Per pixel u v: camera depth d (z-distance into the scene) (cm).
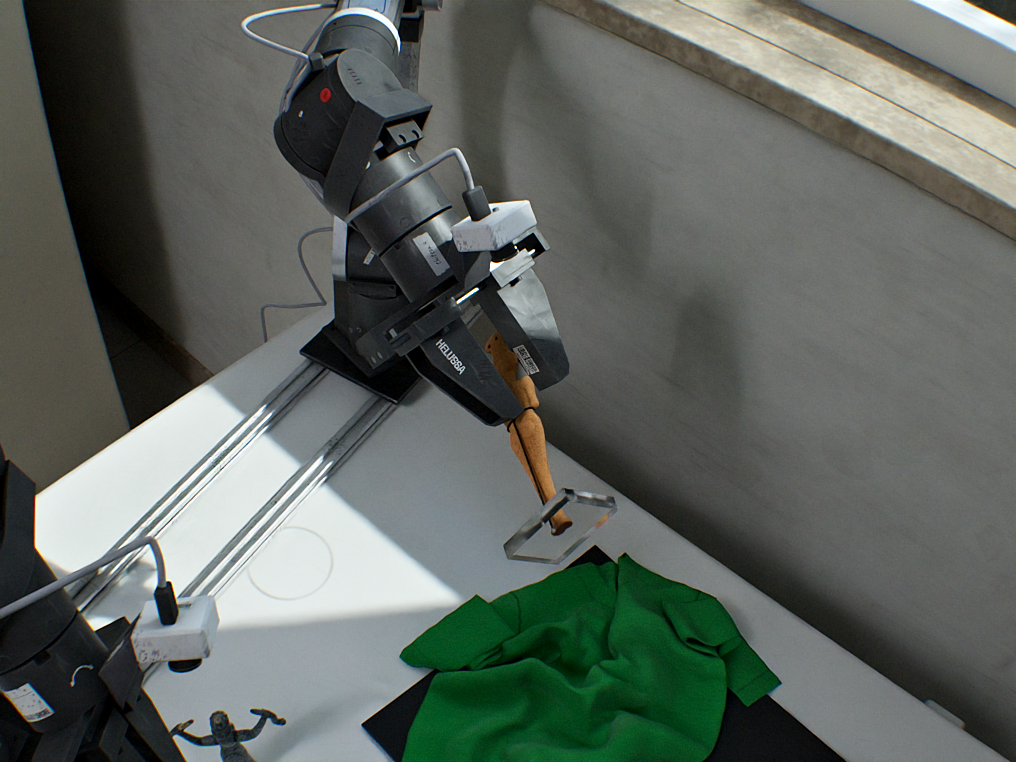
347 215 59.5
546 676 77.5
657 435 115.6
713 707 80.4
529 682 78.6
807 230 86.2
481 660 80.8
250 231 157.7
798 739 79.4
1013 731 99.6
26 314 150.7
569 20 91.5
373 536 91.0
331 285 148.7
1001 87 76.0
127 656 42.3
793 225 86.9
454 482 96.4
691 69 78.3
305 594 85.9
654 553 92.6
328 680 80.3
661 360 108.3
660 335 106.4
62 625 41.7
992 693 99.1
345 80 57.6
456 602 87.0
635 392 114.2
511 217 55.2
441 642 82.1
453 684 78.9
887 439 92.2
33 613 40.6
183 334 203.1
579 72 94.2
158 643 41.9
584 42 91.8
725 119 85.8
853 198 81.1
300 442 98.0
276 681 79.6
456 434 100.7
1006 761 78.7
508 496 95.8
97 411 176.3
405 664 82.1
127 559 84.2
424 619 85.4
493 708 78.8
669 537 94.0
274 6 121.4
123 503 90.4
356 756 75.7
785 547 110.5
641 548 92.9
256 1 123.4
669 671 82.1
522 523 93.7
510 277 62.7
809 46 78.9
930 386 85.5
